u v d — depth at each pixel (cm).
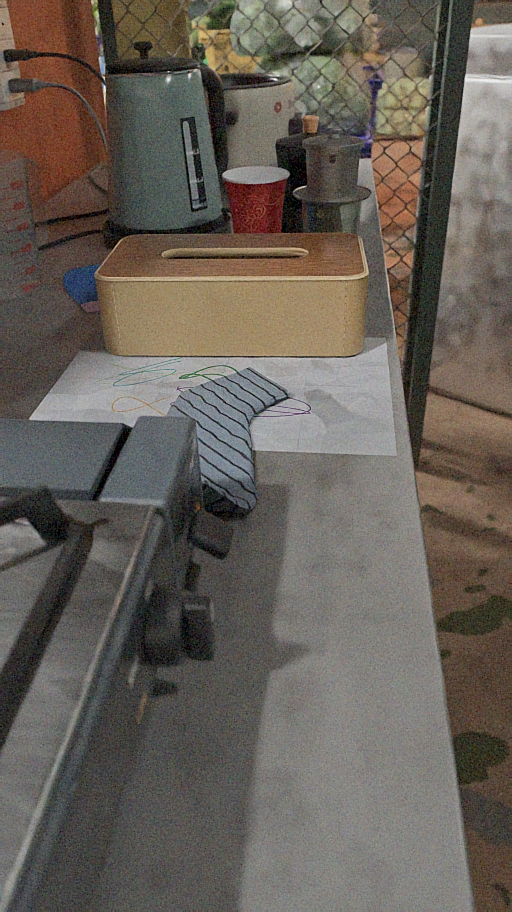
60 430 39.1
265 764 31.4
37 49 122.7
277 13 215.6
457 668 131.2
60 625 27.4
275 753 31.9
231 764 31.5
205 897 26.9
